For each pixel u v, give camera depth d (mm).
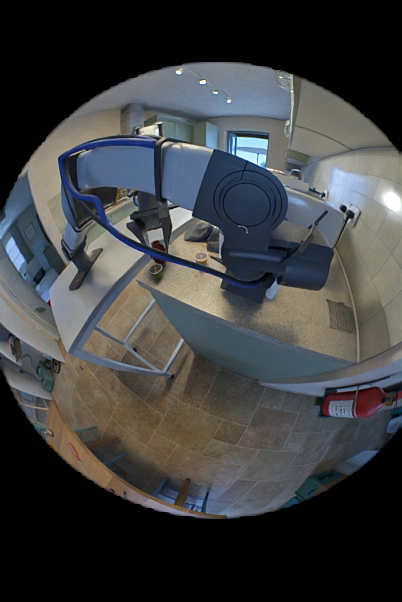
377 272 169
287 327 234
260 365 442
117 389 740
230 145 1842
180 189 79
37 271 1483
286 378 506
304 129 185
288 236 103
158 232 418
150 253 112
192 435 585
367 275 212
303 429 526
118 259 334
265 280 151
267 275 156
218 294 281
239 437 575
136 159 62
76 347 179
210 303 268
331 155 329
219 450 495
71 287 254
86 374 735
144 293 1386
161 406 723
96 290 261
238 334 276
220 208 86
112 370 841
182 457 423
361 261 245
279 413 680
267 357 329
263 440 533
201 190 77
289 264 116
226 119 1127
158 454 404
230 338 319
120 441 390
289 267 119
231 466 369
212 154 54
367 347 150
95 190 103
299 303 267
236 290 242
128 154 56
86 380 694
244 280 154
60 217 592
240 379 894
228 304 267
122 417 578
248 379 892
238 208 77
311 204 196
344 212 333
